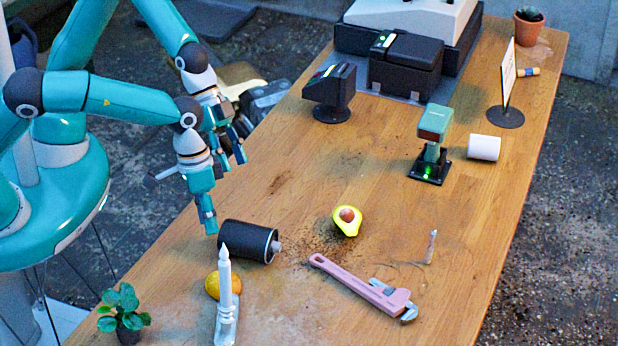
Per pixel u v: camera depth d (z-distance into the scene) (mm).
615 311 2366
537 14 2198
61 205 1748
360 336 1408
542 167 3106
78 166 1862
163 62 4159
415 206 1706
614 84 3580
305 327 1445
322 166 1866
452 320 1409
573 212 2840
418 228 1643
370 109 2053
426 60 1982
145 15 1623
